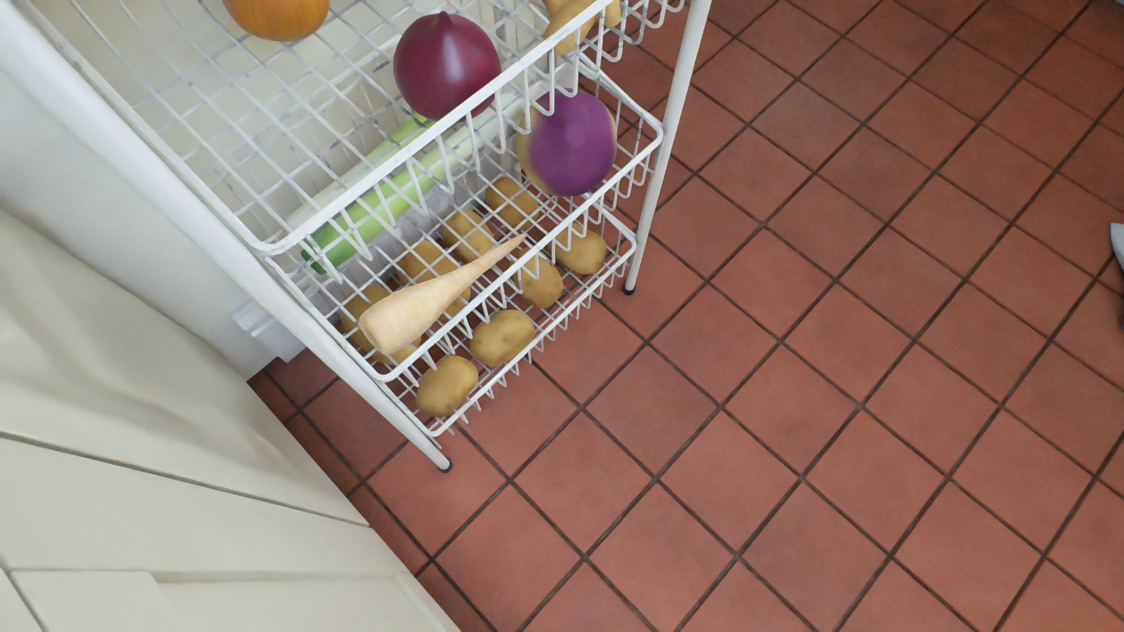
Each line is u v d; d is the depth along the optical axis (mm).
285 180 434
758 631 842
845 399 964
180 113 593
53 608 198
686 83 591
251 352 928
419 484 911
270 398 958
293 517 499
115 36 509
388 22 486
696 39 541
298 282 792
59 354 364
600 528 890
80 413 325
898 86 1198
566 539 888
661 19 474
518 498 905
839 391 973
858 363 986
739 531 890
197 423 483
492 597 856
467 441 935
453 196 923
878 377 978
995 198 1103
